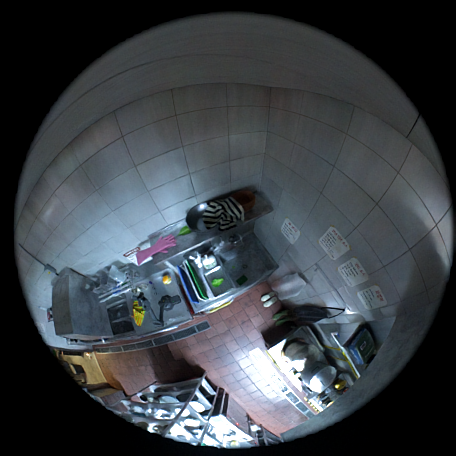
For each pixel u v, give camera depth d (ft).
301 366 2.867
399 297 0.891
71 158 0.851
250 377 4.252
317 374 2.416
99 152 1.234
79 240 1.891
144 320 3.985
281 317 6.378
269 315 6.511
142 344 5.063
